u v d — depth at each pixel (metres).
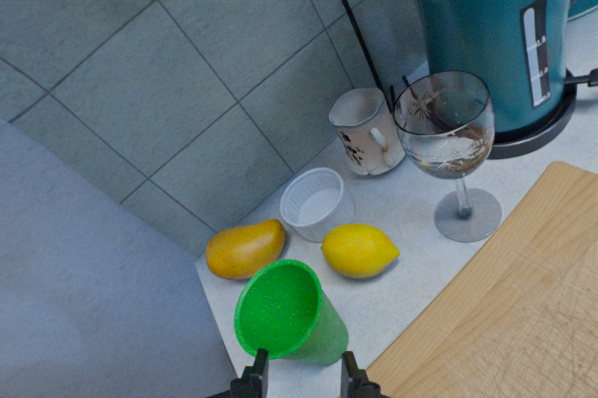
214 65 0.401
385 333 0.333
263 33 0.409
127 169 0.412
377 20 0.473
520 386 0.236
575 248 0.271
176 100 0.400
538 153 0.363
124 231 0.453
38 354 0.479
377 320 0.344
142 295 0.519
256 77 0.433
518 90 0.324
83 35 0.319
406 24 0.499
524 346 0.250
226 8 0.375
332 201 0.457
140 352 0.576
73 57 0.324
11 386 0.487
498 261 0.300
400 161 0.453
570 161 0.338
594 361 0.229
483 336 0.270
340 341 0.317
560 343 0.240
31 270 0.412
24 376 0.488
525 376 0.238
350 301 0.370
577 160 0.335
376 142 0.408
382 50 0.503
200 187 0.472
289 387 0.345
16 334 0.447
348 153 0.445
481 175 0.384
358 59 0.491
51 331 0.469
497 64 0.310
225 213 0.514
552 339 0.243
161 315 0.558
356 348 0.338
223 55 0.400
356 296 0.370
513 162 0.373
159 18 0.347
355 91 0.430
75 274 0.446
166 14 0.348
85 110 0.356
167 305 0.553
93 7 0.312
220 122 0.440
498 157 0.381
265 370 0.209
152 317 0.550
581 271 0.259
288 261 0.305
